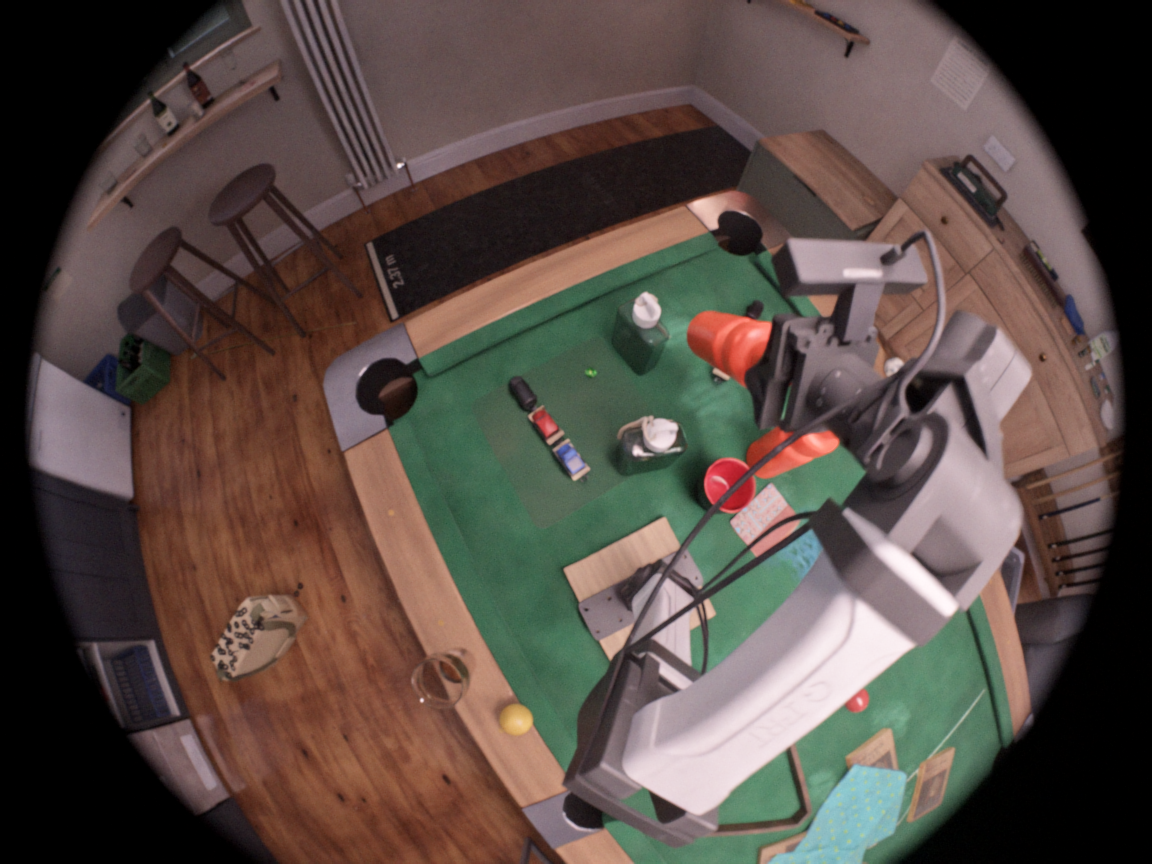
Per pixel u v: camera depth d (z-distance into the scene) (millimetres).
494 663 551
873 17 922
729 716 153
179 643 1169
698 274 833
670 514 668
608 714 215
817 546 645
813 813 463
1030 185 772
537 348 768
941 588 131
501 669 547
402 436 667
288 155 1442
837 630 138
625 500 675
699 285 823
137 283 943
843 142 1569
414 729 1159
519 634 601
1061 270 802
